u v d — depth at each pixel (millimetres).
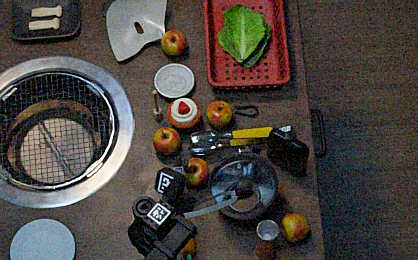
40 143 2142
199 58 2122
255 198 1951
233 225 1920
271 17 2174
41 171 1981
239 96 2072
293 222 1859
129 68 2109
